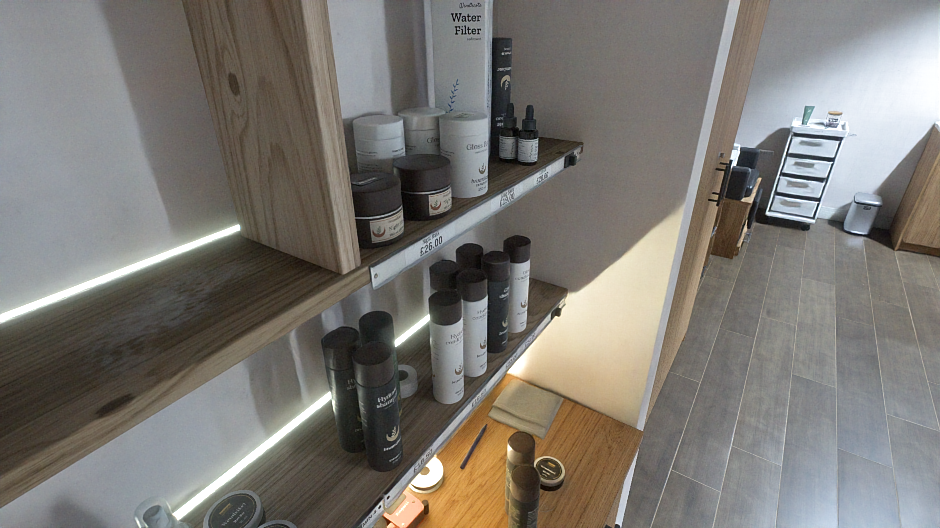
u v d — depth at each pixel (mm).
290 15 383
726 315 2992
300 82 407
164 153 501
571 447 1097
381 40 711
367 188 517
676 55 799
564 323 1155
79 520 524
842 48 3789
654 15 794
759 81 4178
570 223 1038
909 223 3605
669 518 1818
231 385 645
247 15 412
